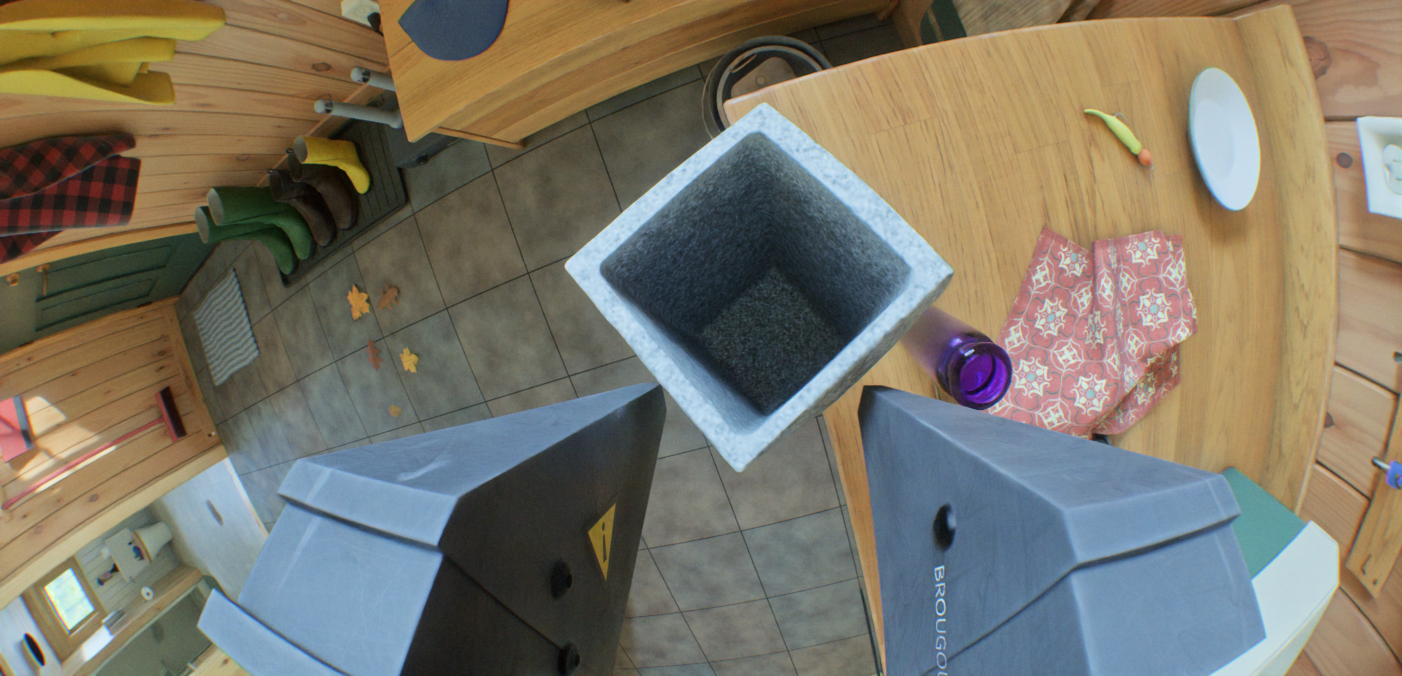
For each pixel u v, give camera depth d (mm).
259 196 1090
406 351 1356
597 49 746
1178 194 213
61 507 609
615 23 640
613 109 1109
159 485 1242
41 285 500
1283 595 107
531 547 51
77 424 832
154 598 1841
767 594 1402
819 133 248
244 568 2065
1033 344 255
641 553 1419
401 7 664
